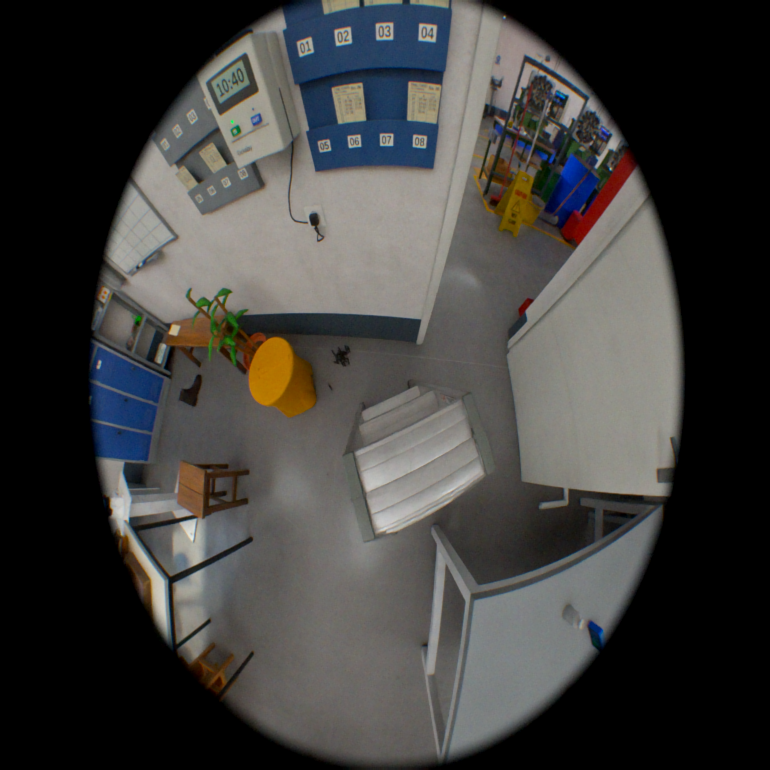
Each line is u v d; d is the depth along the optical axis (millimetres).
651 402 268
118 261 460
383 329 1285
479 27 132
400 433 485
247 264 785
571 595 329
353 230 660
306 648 781
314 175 470
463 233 1750
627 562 298
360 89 261
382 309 1094
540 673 253
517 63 2396
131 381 859
